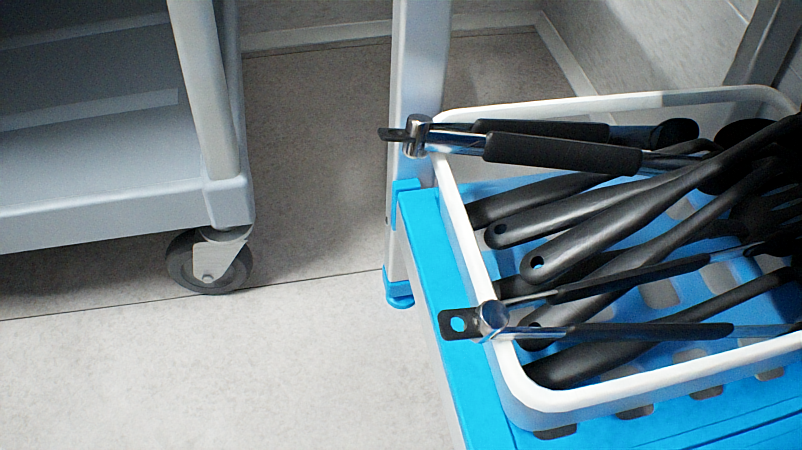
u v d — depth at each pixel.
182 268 0.702
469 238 0.421
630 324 0.371
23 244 0.588
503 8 1.105
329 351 0.705
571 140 0.463
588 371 0.422
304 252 0.790
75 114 0.672
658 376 0.359
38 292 0.736
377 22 1.075
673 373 0.360
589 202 0.466
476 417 0.436
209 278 0.697
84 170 0.620
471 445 0.423
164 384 0.670
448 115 0.497
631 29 0.842
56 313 0.720
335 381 0.682
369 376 0.687
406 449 0.635
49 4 0.825
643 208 0.428
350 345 0.710
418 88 0.501
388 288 0.709
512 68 1.038
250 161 0.886
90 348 0.692
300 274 0.769
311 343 0.710
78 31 0.776
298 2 1.019
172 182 0.585
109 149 0.640
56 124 0.664
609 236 0.433
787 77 0.567
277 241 0.799
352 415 0.657
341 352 0.704
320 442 0.637
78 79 0.714
